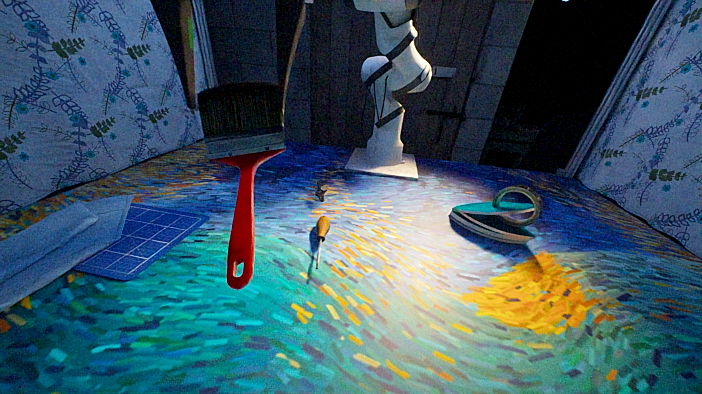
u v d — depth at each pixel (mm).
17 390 294
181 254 508
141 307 398
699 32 706
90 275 446
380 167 985
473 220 649
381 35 733
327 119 1755
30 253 468
